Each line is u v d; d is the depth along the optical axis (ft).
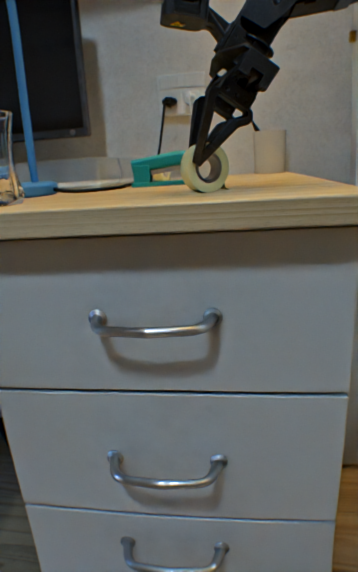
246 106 1.362
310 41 2.997
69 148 3.482
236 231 1.307
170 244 1.346
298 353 1.394
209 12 1.342
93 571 1.851
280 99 3.148
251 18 1.343
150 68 3.212
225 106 1.556
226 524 1.655
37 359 1.547
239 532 1.659
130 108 3.321
